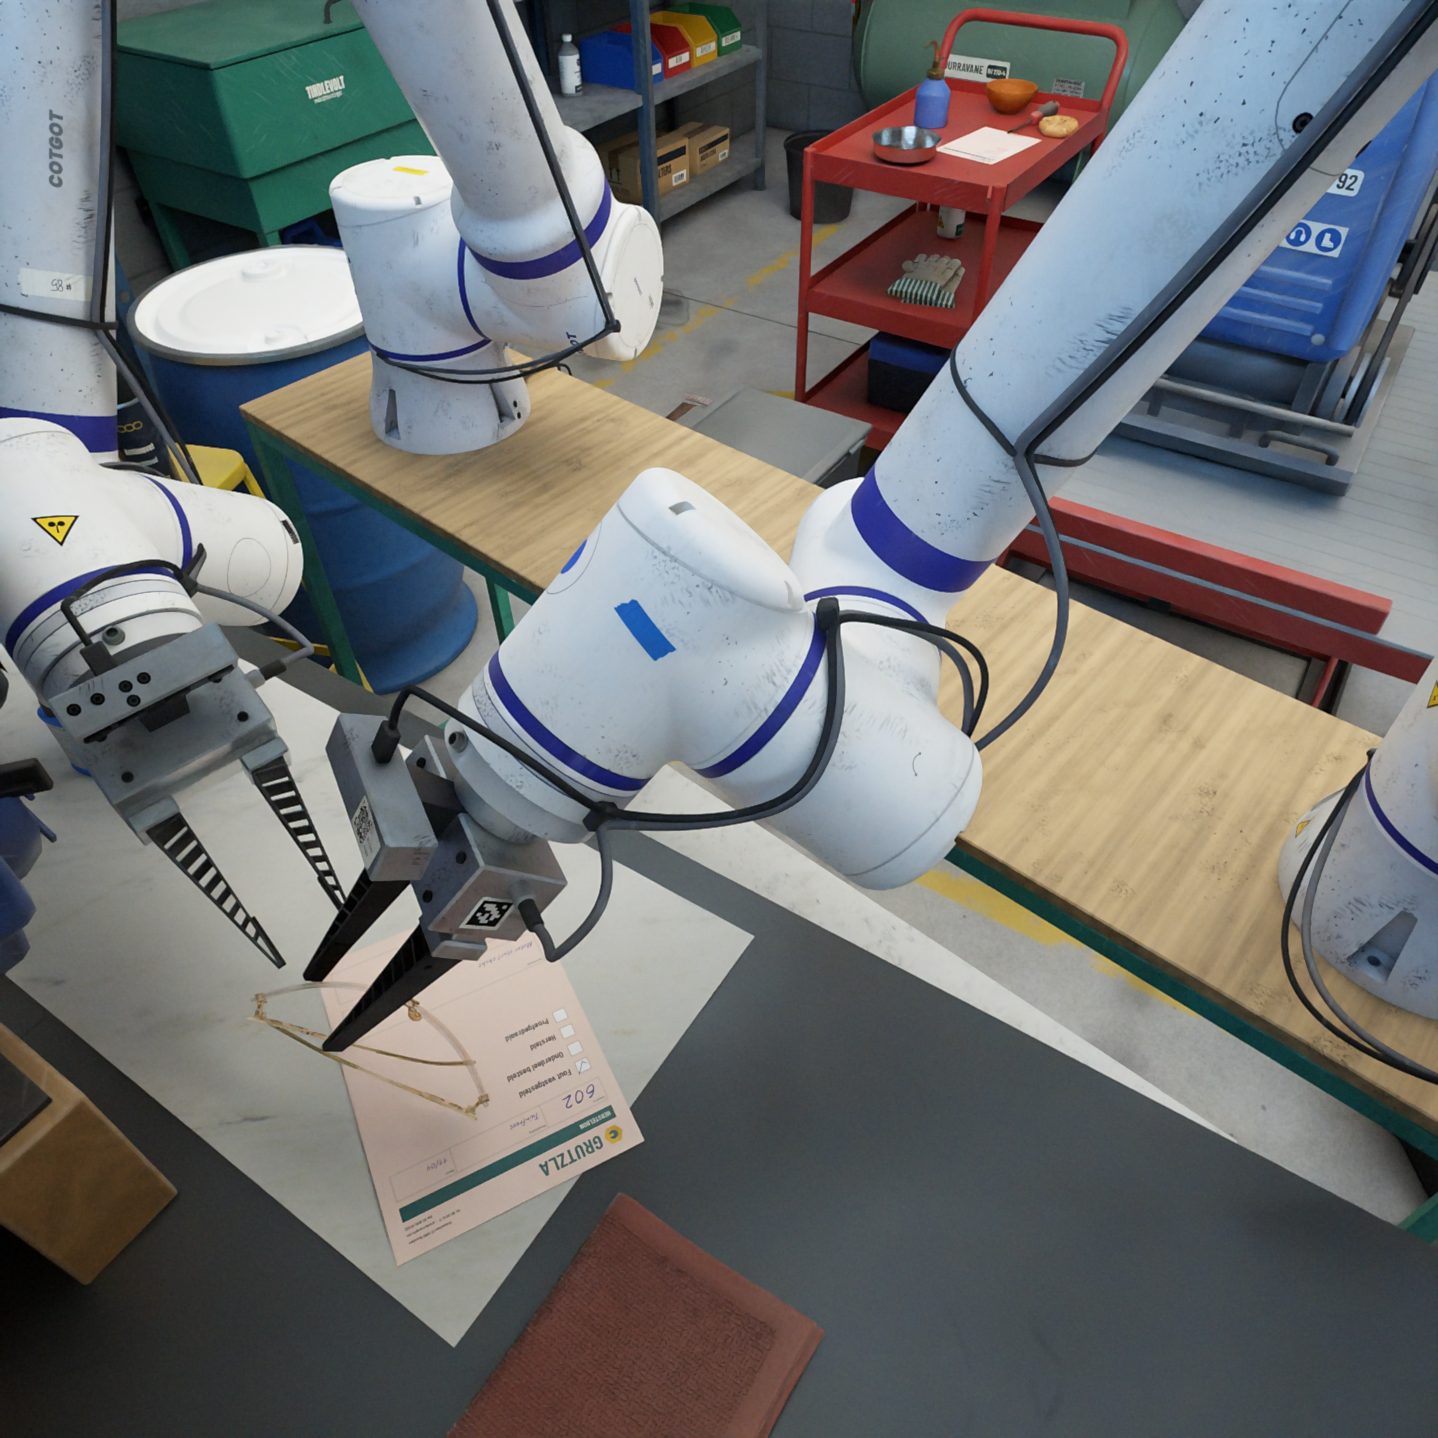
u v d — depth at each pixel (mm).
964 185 2121
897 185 2196
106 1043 670
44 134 679
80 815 805
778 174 4428
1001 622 1044
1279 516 1501
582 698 473
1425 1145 704
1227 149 402
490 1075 651
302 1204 598
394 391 1265
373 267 1147
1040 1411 525
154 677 557
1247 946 778
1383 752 725
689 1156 616
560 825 505
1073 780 896
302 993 694
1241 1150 615
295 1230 590
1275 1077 1587
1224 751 917
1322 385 1463
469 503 1204
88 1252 560
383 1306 562
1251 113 392
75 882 760
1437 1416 521
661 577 455
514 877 513
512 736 484
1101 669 994
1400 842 704
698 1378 528
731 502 1199
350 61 2469
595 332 1109
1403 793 695
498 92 876
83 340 731
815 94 4679
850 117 4656
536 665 480
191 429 1789
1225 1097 1566
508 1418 517
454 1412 527
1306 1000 644
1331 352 1388
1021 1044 664
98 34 690
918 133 2312
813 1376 536
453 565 2177
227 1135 627
